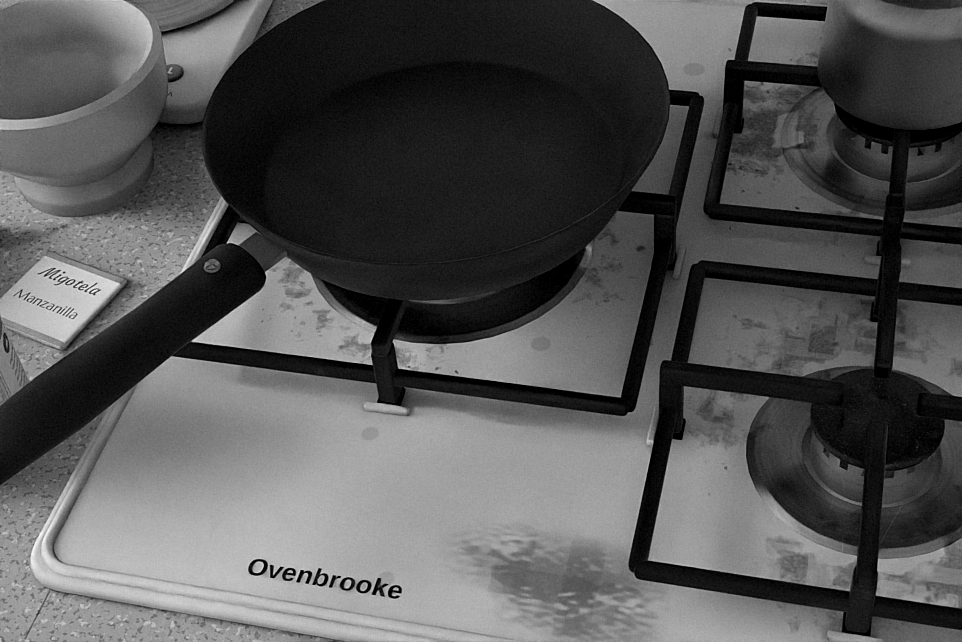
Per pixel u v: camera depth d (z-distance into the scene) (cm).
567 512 69.5
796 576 66.0
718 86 90.7
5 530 72.6
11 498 74.0
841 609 62.7
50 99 91.1
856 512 67.8
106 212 88.6
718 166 82.2
